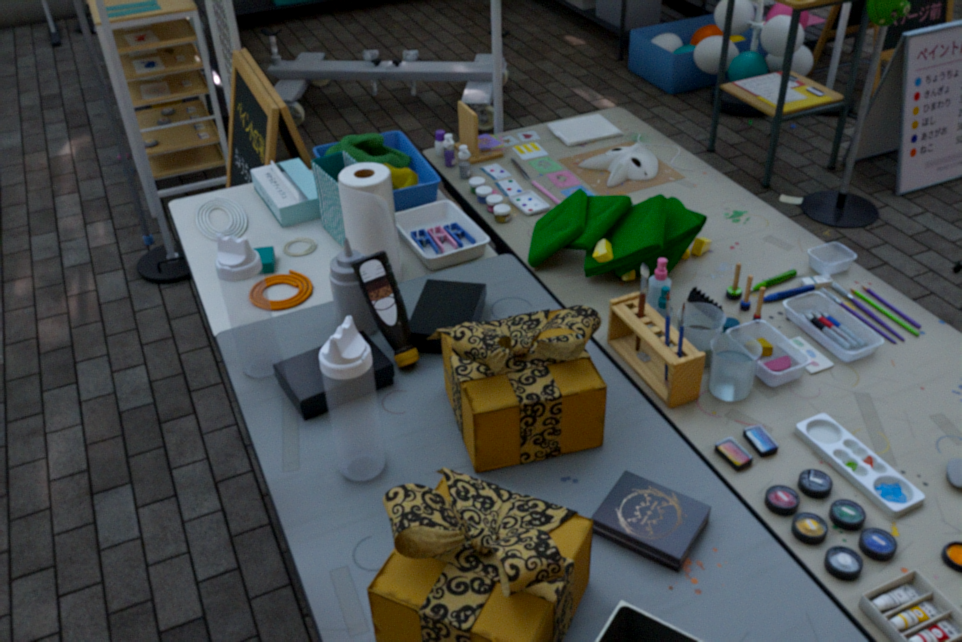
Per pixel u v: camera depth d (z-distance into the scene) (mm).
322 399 1390
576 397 1256
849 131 3871
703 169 2125
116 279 3102
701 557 1161
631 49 4453
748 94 3479
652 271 1732
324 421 1394
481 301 1580
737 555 1162
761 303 1604
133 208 3513
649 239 1640
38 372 2699
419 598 982
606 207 1751
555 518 1064
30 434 2476
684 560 1150
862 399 1455
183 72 3453
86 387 2633
